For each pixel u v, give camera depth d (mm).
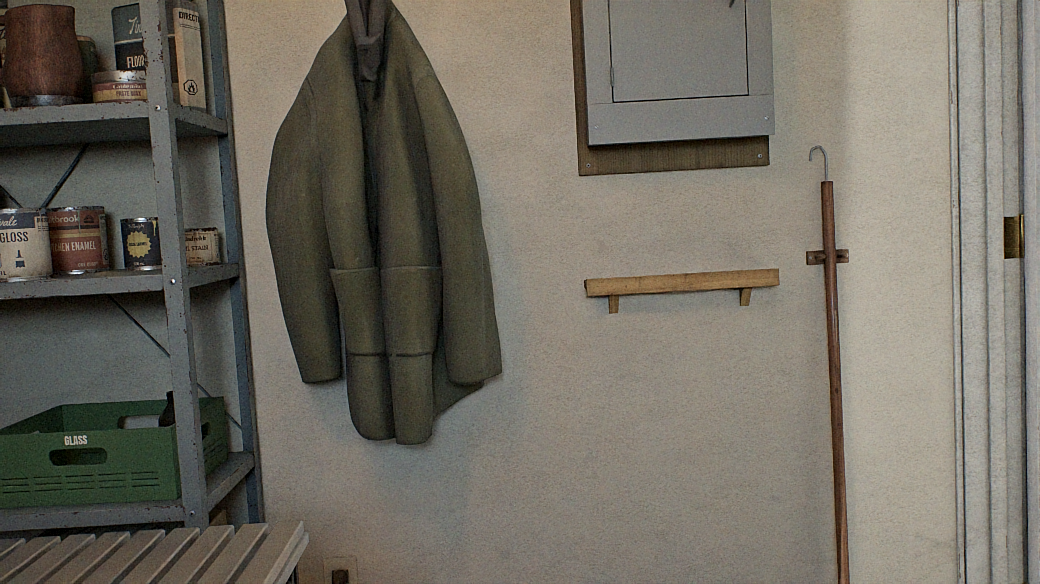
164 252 1586
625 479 2042
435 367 1934
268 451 2027
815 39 1969
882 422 2038
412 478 2036
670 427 2033
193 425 1611
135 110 1569
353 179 1787
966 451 2025
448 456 2033
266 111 1967
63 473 1662
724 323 2016
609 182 1988
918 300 2017
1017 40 1960
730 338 2019
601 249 2000
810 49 1970
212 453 1847
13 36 1599
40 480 1664
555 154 1982
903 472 2048
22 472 1663
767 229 2000
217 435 1881
